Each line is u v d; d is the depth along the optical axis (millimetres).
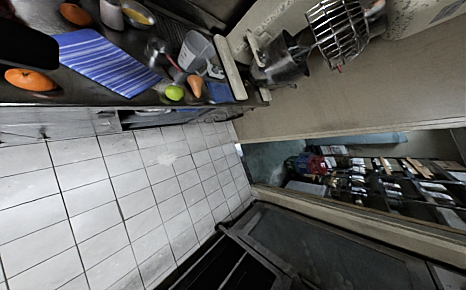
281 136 1235
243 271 887
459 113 571
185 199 1171
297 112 1079
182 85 512
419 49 605
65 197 746
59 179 749
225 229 1216
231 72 691
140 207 951
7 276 584
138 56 429
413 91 644
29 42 111
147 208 976
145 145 1082
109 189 871
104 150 908
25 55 111
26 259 622
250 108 1056
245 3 610
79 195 781
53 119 402
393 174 2544
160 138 1175
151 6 516
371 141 2798
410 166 2174
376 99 741
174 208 1094
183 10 566
